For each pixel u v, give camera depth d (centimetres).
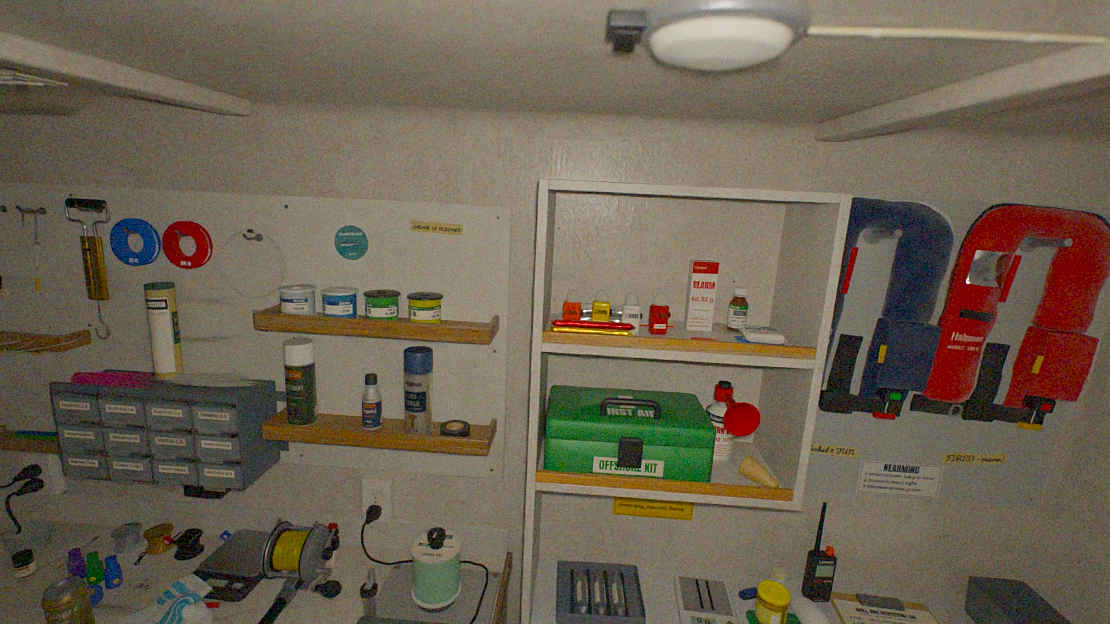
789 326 107.6
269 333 125.7
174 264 119.6
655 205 115.3
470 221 117.3
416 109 111.0
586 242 117.9
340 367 126.5
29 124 119.9
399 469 131.3
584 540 133.7
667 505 130.1
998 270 107.8
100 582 120.3
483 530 133.2
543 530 133.8
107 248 123.8
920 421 120.4
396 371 125.9
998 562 128.1
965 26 46.1
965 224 110.9
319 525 116.7
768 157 111.8
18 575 119.7
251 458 120.4
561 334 96.8
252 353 127.1
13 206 123.0
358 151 116.7
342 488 134.8
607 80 75.3
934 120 74.6
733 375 122.3
